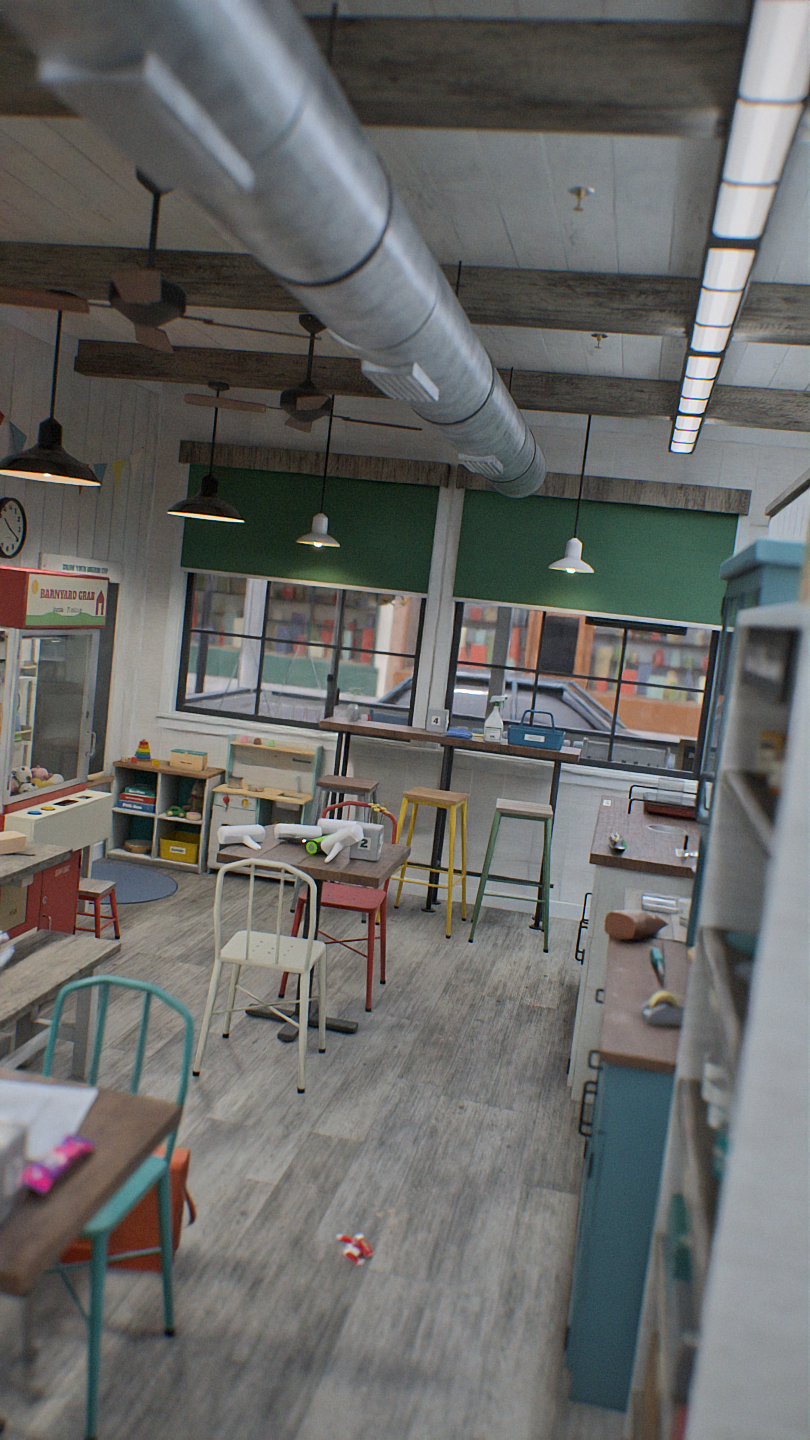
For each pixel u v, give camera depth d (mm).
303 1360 2801
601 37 2327
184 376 6186
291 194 1984
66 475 4423
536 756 7217
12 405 5762
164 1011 4942
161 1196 2761
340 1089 4361
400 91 2414
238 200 1950
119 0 1348
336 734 7388
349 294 2536
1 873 3997
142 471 7326
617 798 5810
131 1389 2634
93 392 6563
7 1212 1912
